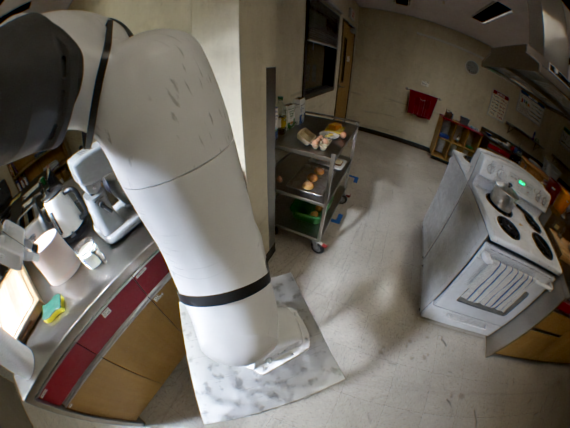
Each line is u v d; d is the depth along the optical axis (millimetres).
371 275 1677
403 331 1302
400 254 1839
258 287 222
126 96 93
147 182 130
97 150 510
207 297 197
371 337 1293
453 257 1147
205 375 454
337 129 1606
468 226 1046
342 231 2049
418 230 2080
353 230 2062
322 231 1758
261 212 1380
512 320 880
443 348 1153
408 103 3488
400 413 871
